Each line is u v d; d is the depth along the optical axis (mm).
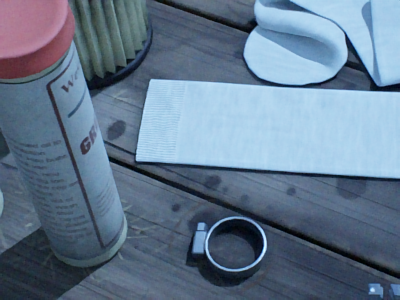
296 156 744
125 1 760
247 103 775
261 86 785
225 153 750
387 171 732
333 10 816
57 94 560
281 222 719
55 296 698
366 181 733
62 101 567
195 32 825
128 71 800
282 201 728
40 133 579
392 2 807
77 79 572
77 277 705
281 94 778
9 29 532
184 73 802
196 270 701
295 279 692
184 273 701
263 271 697
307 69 790
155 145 759
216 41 818
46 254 717
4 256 719
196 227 712
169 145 758
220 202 735
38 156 597
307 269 696
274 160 744
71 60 558
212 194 736
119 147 765
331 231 711
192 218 725
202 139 759
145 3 808
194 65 806
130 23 780
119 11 757
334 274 692
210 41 819
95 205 655
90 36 753
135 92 794
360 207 721
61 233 671
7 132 589
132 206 735
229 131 762
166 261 707
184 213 728
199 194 741
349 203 723
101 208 662
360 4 824
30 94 550
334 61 784
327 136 753
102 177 646
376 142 747
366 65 789
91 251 691
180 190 740
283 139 754
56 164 605
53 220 659
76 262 703
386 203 721
